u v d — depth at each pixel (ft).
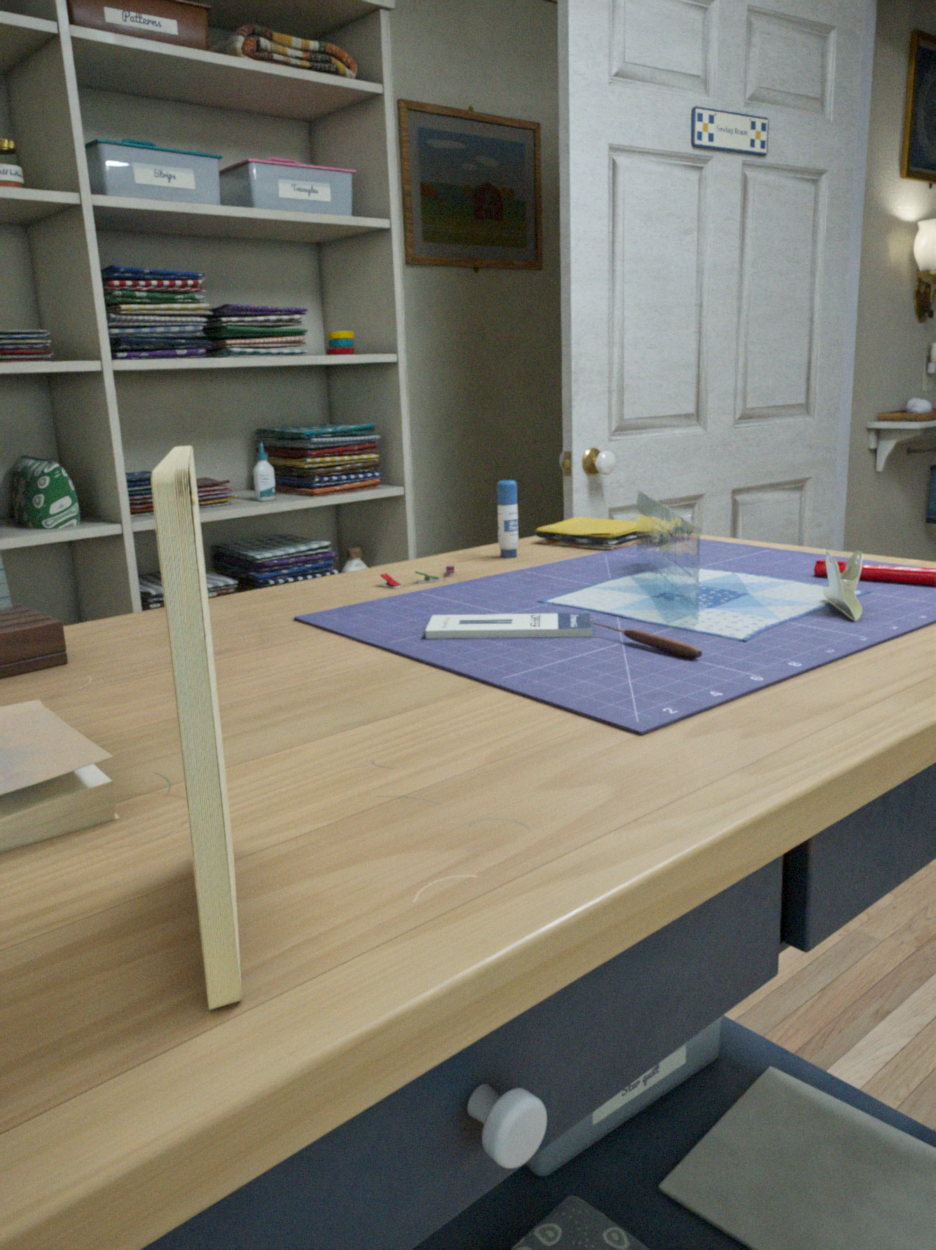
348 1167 1.370
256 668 2.765
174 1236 1.202
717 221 7.943
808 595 3.299
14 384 7.438
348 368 8.897
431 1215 1.497
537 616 3.068
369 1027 1.243
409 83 9.364
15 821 1.743
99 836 1.786
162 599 7.476
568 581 3.661
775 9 7.910
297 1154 1.307
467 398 10.416
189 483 1.196
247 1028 1.247
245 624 3.258
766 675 2.500
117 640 3.121
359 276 8.528
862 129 8.968
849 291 9.260
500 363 10.640
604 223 7.267
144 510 7.416
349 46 8.071
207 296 8.307
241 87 7.559
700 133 7.628
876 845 2.304
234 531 8.802
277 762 2.091
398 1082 1.283
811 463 9.197
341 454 8.761
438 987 1.315
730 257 8.101
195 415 8.398
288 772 2.036
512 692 2.476
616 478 7.779
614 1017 1.728
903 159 9.958
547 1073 1.629
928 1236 3.421
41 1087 1.162
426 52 9.434
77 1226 1.016
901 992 5.997
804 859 2.122
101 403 6.888
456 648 2.846
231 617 3.359
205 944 1.254
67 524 6.960
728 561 3.905
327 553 8.362
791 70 8.145
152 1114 1.111
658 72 7.346
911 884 7.189
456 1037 1.342
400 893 1.550
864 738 2.099
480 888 1.556
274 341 7.711
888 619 2.976
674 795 1.859
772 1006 5.904
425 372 10.005
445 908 1.502
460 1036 1.347
